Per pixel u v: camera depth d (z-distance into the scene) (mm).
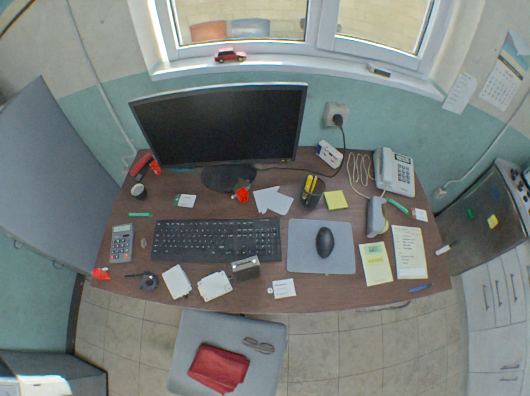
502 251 671
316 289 581
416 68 579
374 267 605
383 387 837
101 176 1032
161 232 666
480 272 861
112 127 797
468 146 752
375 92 634
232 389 583
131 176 835
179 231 670
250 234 661
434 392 699
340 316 1153
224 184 779
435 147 815
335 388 888
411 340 991
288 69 602
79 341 971
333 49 597
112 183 1144
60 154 694
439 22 370
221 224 679
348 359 990
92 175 951
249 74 624
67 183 760
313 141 884
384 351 984
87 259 891
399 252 625
